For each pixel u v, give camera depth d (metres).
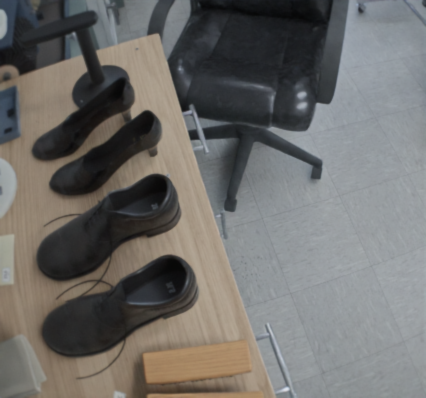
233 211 1.802
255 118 1.424
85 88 1.044
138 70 1.091
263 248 1.749
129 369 0.736
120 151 0.919
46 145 0.939
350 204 1.842
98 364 0.738
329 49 1.370
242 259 1.727
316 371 1.507
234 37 1.611
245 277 1.690
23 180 0.933
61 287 0.811
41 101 1.049
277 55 1.557
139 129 0.925
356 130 2.029
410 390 1.455
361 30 2.379
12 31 1.076
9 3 1.140
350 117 2.067
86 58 0.956
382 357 1.525
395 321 1.593
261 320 1.606
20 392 0.678
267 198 1.858
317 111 2.083
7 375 0.695
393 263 1.710
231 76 1.449
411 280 1.673
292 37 1.585
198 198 0.910
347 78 2.191
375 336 1.567
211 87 1.425
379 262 1.714
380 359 1.521
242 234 1.779
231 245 1.756
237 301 0.804
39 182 0.930
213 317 0.789
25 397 0.695
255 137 1.897
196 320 0.786
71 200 0.907
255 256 1.733
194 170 0.943
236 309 0.797
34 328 0.766
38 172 0.943
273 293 1.658
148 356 0.709
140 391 0.717
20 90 1.072
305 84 1.426
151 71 1.088
